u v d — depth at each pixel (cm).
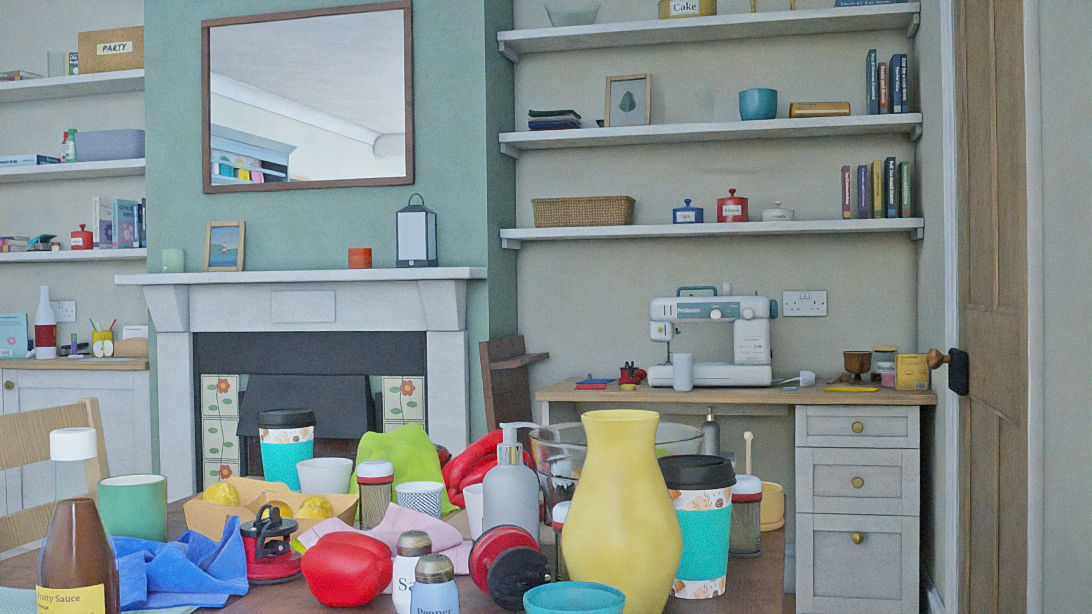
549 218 343.3
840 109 326.8
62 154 398.7
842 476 298.8
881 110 321.2
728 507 100.5
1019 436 187.4
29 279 417.5
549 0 362.5
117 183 406.4
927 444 311.3
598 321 360.6
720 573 100.3
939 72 276.0
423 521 123.5
